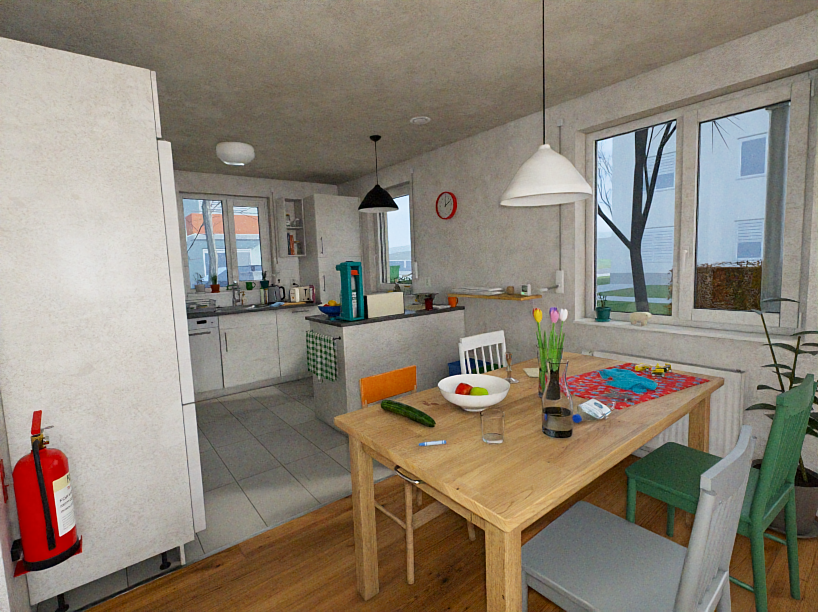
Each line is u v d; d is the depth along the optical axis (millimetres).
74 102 1526
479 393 1567
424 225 4162
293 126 3134
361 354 3144
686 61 2269
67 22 1734
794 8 1842
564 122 2868
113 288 1629
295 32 1875
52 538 1364
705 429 1883
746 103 2169
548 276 3079
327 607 1584
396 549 1889
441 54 2128
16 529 1455
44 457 1378
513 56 2179
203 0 1627
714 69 2173
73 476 1582
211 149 3649
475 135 3521
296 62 2151
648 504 2151
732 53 2108
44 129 1479
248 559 1862
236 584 1717
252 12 1716
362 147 3774
